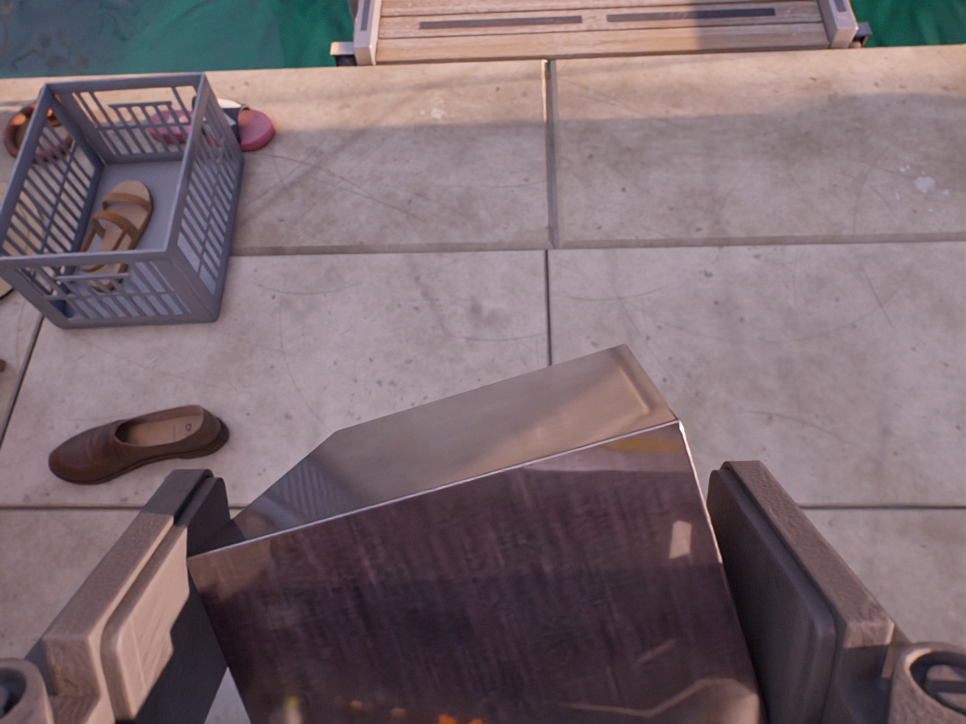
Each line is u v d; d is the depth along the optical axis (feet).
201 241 4.135
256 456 3.919
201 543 0.338
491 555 0.303
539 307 4.251
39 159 4.232
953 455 3.702
